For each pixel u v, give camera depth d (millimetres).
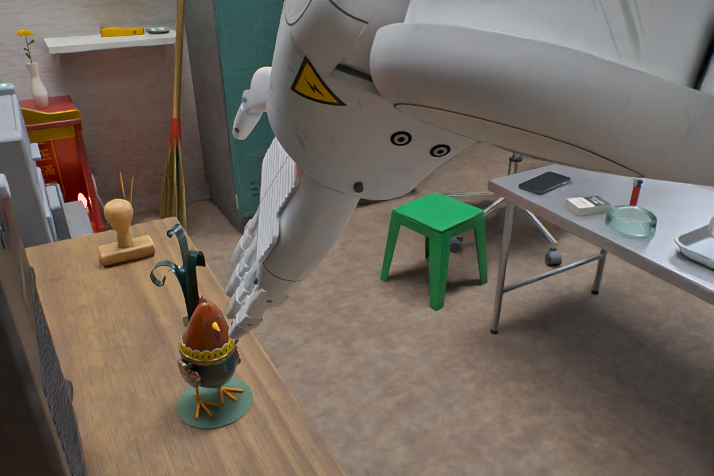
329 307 1930
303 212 268
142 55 2330
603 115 111
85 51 2225
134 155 2473
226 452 444
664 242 1271
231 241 2345
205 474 426
